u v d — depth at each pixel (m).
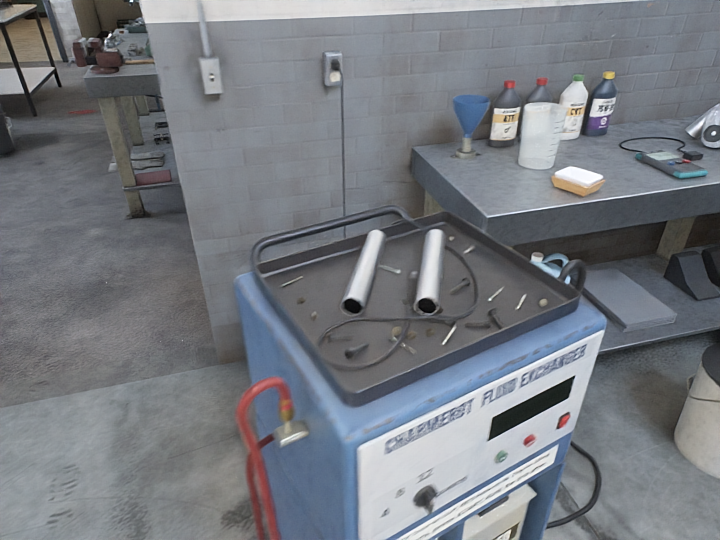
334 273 1.043
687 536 1.633
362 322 0.910
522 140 1.989
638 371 2.235
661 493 1.754
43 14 11.346
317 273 1.044
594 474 1.812
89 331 2.472
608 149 1.933
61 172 4.119
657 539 1.624
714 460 1.780
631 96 2.149
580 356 0.924
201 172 1.812
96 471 1.831
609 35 1.979
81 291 2.750
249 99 1.731
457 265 1.067
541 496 1.236
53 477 1.814
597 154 1.891
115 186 3.894
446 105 1.939
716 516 1.689
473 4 1.777
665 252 2.562
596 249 2.555
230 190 1.875
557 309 0.899
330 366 0.818
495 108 1.891
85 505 1.725
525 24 1.864
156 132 4.263
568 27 1.916
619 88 2.113
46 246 3.146
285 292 0.988
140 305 2.643
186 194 1.838
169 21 1.555
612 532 1.640
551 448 1.068
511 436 0.936
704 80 2.210
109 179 4.005
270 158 1.855
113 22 9.313
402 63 1.811
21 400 2.112
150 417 2.030
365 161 1.964
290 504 1.188
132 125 3.913
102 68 2.982
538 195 1.599
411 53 1.802
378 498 0.801
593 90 1.986
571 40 1.946
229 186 1.866
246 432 0.788
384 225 2.137
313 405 0.786
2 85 5.476
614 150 1.923
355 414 0.741
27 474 1.826
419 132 1.965
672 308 2.243
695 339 2.410
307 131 1.841
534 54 1.933
